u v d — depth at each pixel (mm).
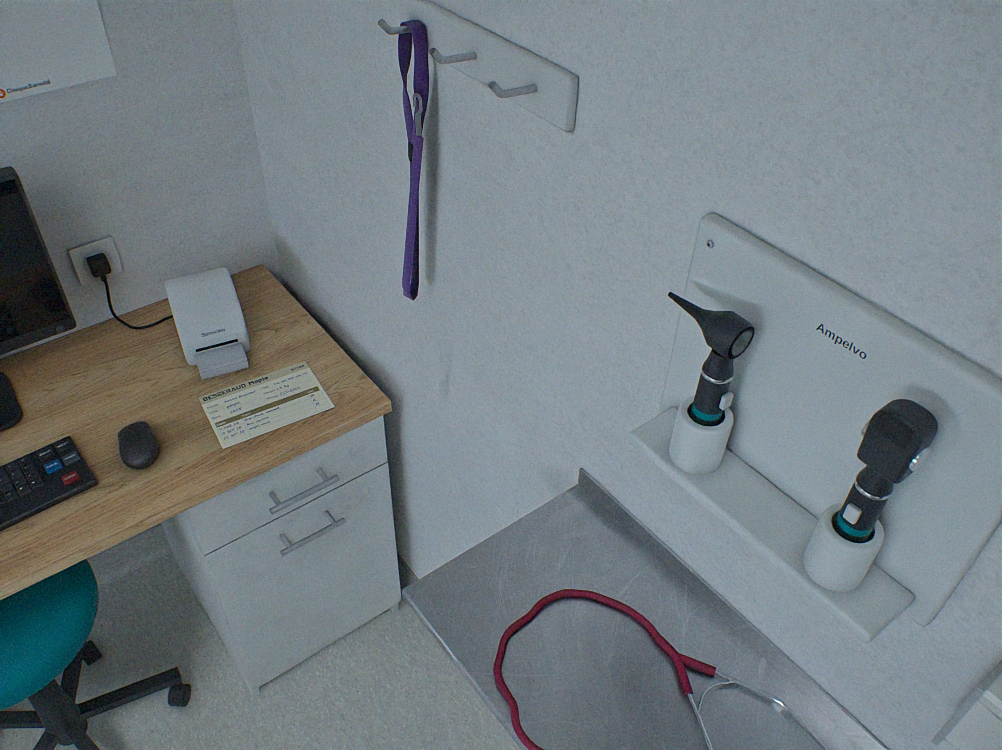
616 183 869
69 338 1652
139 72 1474
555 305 1052
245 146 1683
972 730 704
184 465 1414
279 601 1702
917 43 563
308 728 1826
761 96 682
